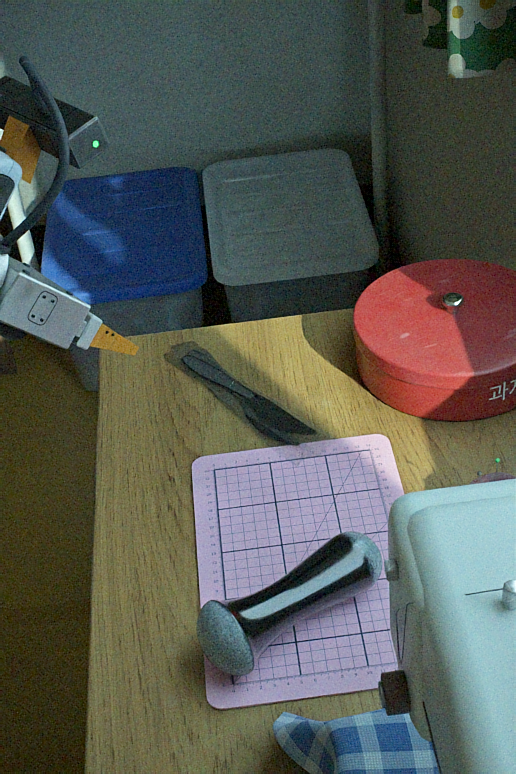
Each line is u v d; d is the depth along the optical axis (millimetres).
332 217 2217
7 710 1679
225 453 1011
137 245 2192
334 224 2196
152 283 2080
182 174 2408
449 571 516
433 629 500
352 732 691
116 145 2486
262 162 2419
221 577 897
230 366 1114
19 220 2225
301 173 2368
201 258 2133
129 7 2297
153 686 823
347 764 675
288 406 1058
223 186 2352
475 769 443
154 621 870
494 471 967
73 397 2250
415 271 1114
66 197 2372
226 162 2426
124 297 2083
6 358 2301
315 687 808
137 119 2452
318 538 921
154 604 884
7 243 768
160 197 2338
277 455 1003
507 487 562
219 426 1044
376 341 1030
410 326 1042
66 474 2074
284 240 2166
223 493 971
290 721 761
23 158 794
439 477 967
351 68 2427
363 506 945
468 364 993
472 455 985
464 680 472
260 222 2226
